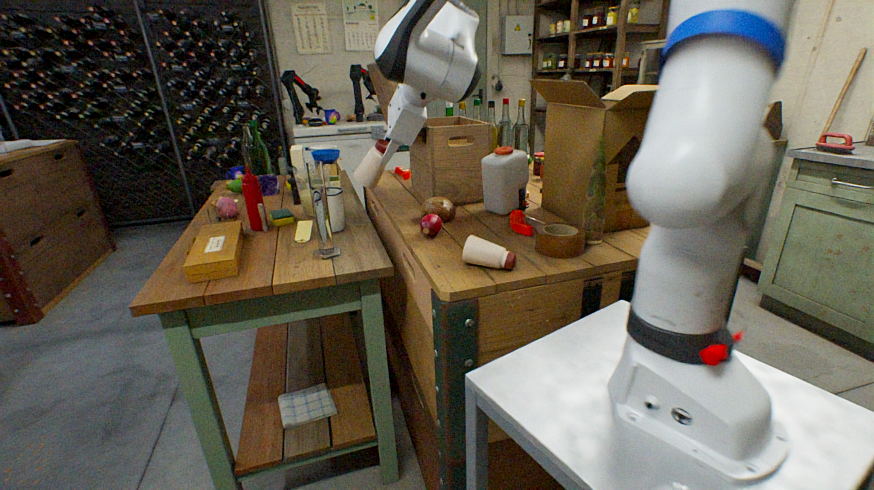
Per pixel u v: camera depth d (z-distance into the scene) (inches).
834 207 78.14
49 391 75.99
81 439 65.59
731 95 16.43
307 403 58.21
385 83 48.30
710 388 20.58
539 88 46.37
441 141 51.11
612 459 21.01
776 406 24.00
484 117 183.44
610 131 40.09
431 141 50.74
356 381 62.52
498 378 26.82
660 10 135.65
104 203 149.95
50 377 79.55
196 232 55.28
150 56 131.20
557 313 37.49
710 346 20.67
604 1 153.14
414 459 60.34
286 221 56.92
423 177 56.11
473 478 29.82
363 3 154.22
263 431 54.09
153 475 59.15
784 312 91.75
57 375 80.01
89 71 136.27
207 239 47.34
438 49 27.41
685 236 21.22
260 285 40.75
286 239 52.05
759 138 18.93
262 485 57.12
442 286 34.24
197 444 63.84
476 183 54.45
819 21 96.07
